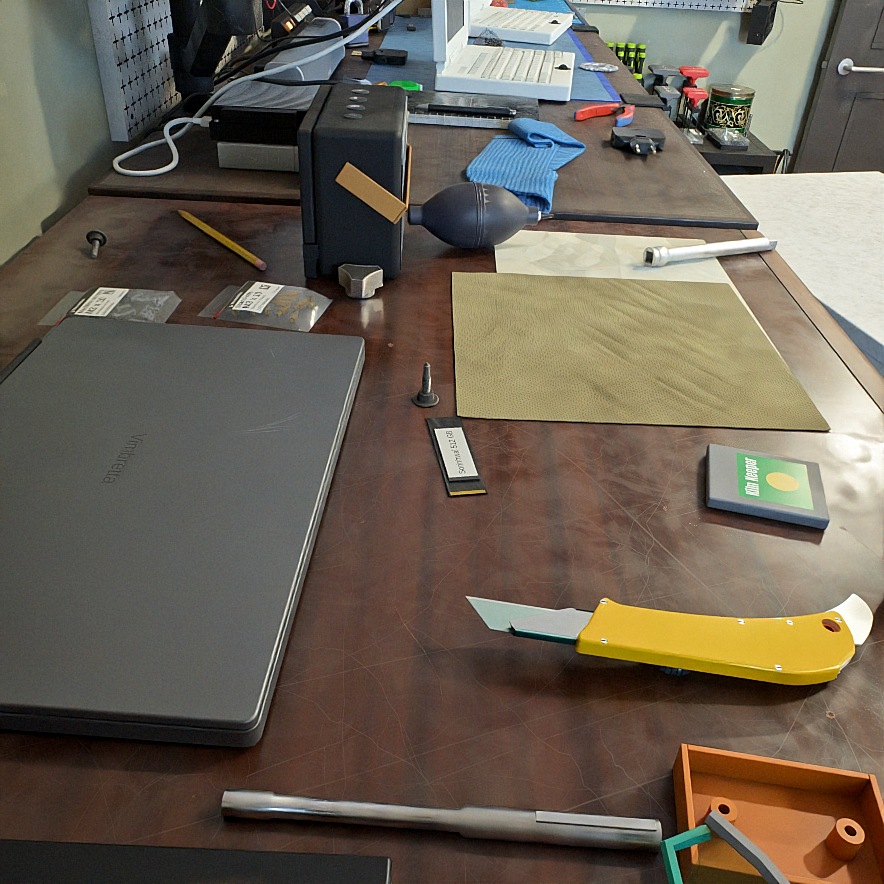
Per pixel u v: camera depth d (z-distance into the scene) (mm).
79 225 772
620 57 2876
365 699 346
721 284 722
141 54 1068
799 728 344
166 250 732
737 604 402
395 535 432
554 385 565
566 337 624
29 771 311
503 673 360
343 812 296
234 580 373
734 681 363
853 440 528
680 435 524
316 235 673
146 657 335
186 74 1063
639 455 503
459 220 731
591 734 337
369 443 500
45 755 317
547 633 354
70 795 304
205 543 392
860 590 414
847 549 440
